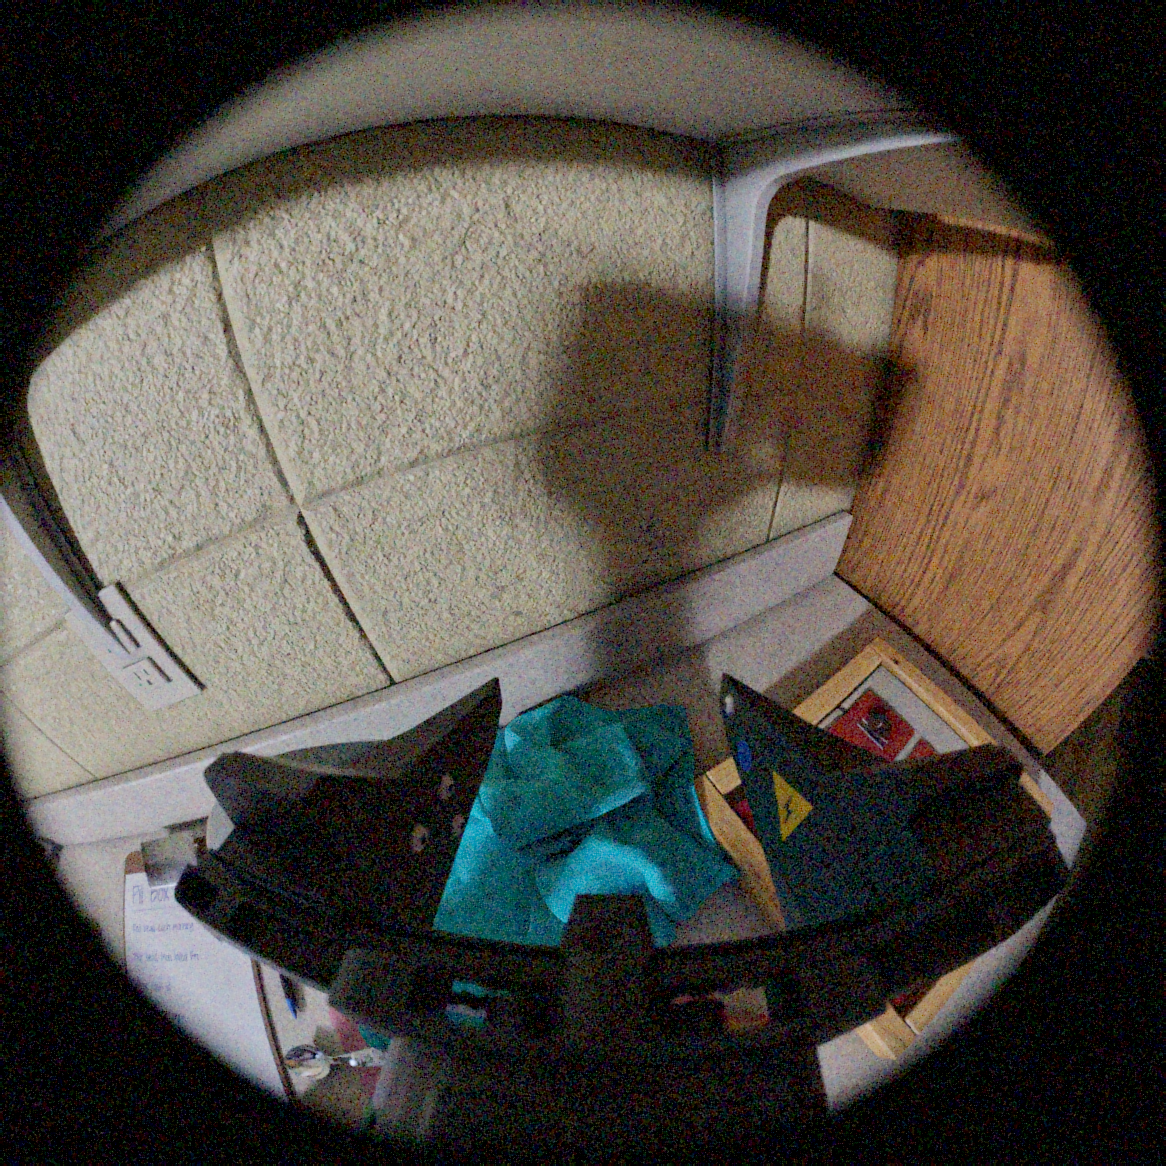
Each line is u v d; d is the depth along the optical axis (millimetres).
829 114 84
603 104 112
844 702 336
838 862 53
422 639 302
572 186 158
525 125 126
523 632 343
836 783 58
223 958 175
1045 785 208
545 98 104
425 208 141
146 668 192
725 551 397
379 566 251
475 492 252
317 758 300
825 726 320
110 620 164
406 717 316
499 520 271
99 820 210
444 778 85
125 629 173
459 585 288
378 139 107
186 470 159
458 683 317
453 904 251
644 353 240
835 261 240
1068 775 630
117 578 160
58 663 149
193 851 242
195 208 85
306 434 185
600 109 118
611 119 130
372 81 63
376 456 211
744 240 189
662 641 405
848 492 444
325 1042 144
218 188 85
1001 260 154
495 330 197
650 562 358
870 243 236
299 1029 147
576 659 362
